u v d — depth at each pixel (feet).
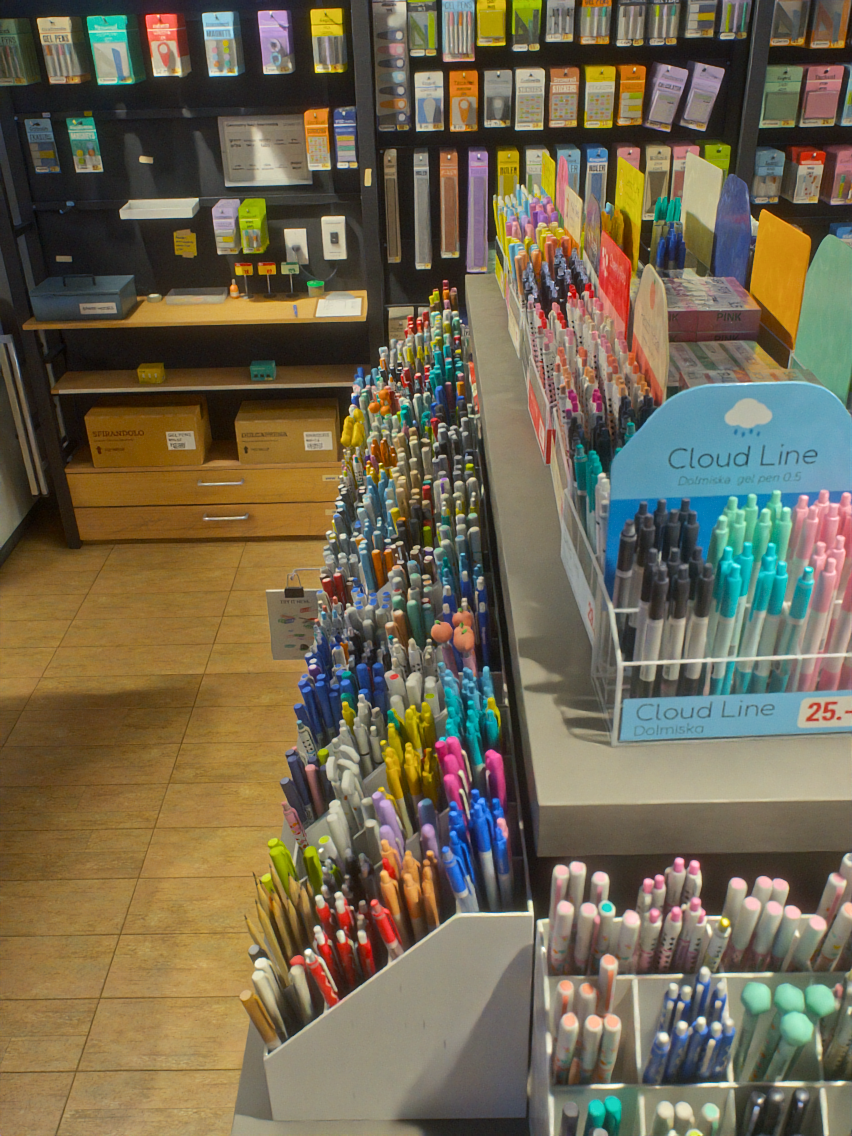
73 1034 6.873
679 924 2.188
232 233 11.092
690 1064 2.225
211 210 11.616
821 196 11.215
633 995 2.288
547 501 3.623
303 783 3.393
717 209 4.988
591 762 2.408
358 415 5.960
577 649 2.817
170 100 11.051
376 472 5.258
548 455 3.870
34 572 12.408
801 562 2.394
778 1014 2.200
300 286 12.039
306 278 11.993
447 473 4.122
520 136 11.218
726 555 2.295
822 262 3.665
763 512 2.320
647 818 2.310
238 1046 6.761
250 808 8.725
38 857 8.297
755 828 2.324
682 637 2.328
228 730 9.655
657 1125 2.159
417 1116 2.830
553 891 2.261
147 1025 6.918
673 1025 2.275
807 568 2.215
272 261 11.897
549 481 3.767
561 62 10.855
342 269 11.940
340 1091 2.775
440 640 3.113
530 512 3.551
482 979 2.548
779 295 4.155
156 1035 6.849
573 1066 2.355
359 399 6.195
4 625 11.378
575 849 2.359
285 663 10.588
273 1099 2.794
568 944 2.249
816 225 11.676
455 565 3.661
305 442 12.197
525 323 4.693
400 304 12.075
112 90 11.004
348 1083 2.758
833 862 2.512
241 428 12.099
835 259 3.535
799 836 2.336
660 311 3.084
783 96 10.405
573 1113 2.127
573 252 4.626
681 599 2.256
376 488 4.918
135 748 9.461
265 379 11.974
